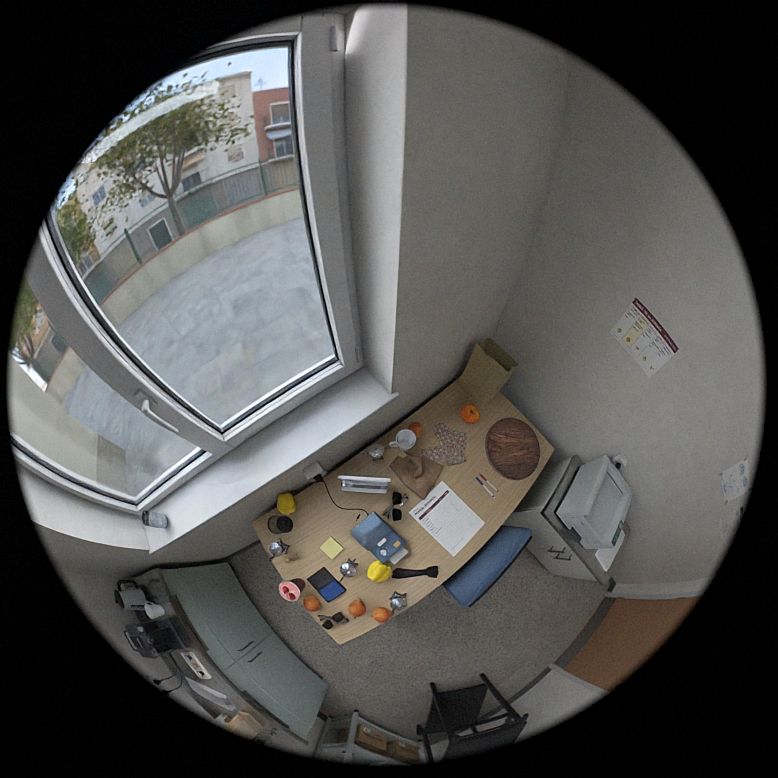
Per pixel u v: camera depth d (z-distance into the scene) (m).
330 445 0.795
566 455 1.064
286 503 0.752
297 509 0.814
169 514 0.480
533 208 0.503
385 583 0.647
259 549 1.201
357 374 0.875
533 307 0.871
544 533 0.895
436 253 0.431
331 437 0.728
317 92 0.114
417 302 0.524
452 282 0.555
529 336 0.979
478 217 0.410
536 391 1.106
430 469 0.912
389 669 0.637
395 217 0.316
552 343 0.875
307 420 0.760
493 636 0.760
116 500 0.302
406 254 0.384
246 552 1.165
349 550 0.728
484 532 0.758
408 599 0.602
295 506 0.782
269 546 0.640
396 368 0.705
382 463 0.949
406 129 0.169
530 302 0.871
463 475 0.913
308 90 0.103
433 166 0.247
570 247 0.548
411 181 0.257
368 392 0.830
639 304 0.394
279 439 0.715
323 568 0.671
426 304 0.555
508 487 0.867
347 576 0.599
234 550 1.043
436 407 1.109
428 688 0.463
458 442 1.001
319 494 0.860
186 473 0.555
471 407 1.045
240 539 0.940
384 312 0.542
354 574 0.609
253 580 1.032
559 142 0.254
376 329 0.633
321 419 0.764
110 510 0.252
